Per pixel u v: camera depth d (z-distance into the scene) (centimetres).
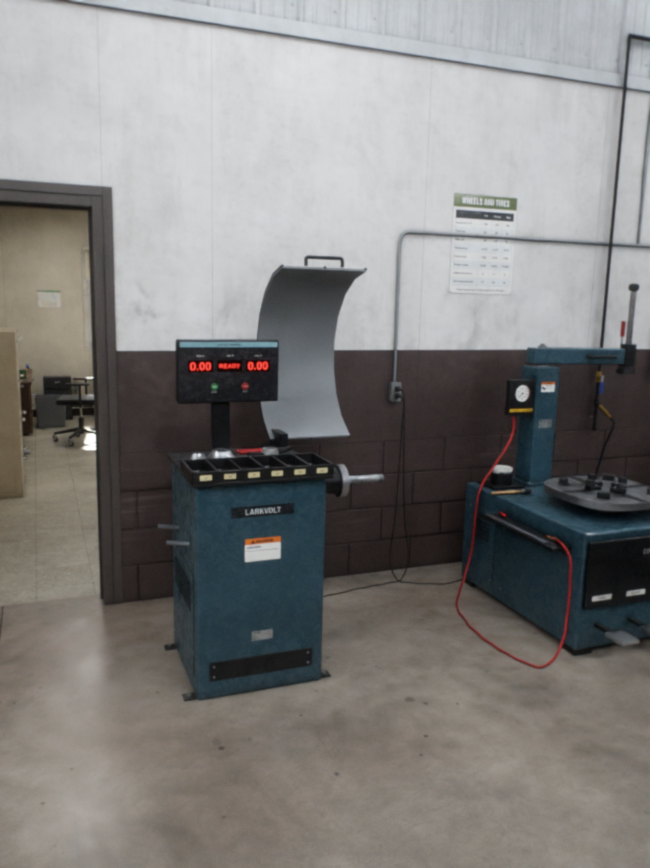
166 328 374.9
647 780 254.4
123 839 221.2
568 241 450.0
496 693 309.0
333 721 285.8
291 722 284.5
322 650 343.5
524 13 414.9
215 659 297.0
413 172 407.9
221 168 370.7
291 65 374.1
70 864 211.1
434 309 427.5
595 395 475.6
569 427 477.5
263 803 238.4
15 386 573.8
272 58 370.1
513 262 440.8
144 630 360.0
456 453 449.8
